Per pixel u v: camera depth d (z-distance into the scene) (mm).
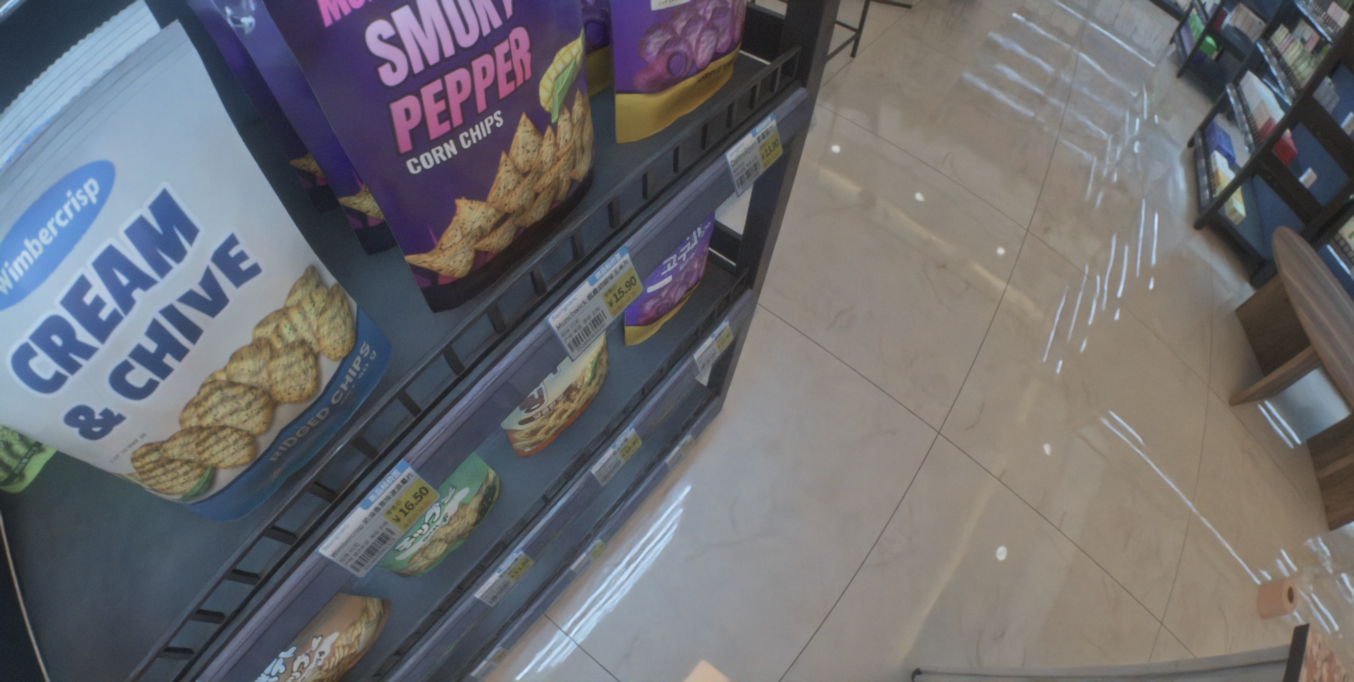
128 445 169
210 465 210
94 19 256
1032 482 965
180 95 131
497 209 266
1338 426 702
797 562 952
